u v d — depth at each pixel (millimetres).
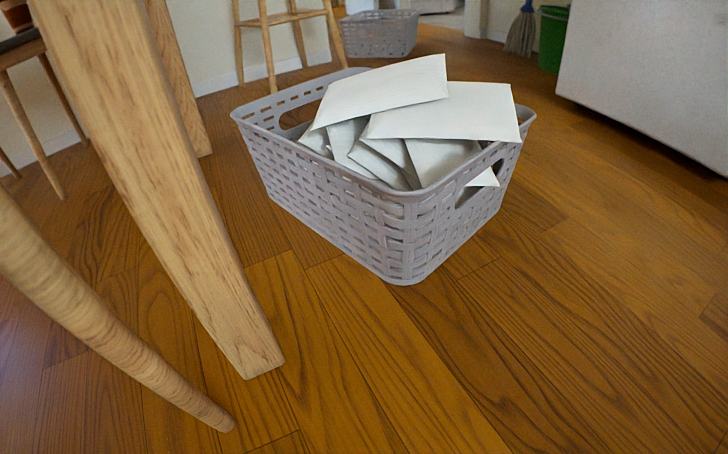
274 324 473
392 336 445
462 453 327
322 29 1443
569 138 823
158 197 227
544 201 629
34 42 587
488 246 552
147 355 231
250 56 1375
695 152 638
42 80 997
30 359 435
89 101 167
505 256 532
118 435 353
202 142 868
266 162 594
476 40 1800
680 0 522
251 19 1188
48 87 1024
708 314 399
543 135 839
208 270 286
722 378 326
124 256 609
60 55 144
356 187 416
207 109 1209
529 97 1055
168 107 196
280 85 1322
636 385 348
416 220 396
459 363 407
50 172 765
